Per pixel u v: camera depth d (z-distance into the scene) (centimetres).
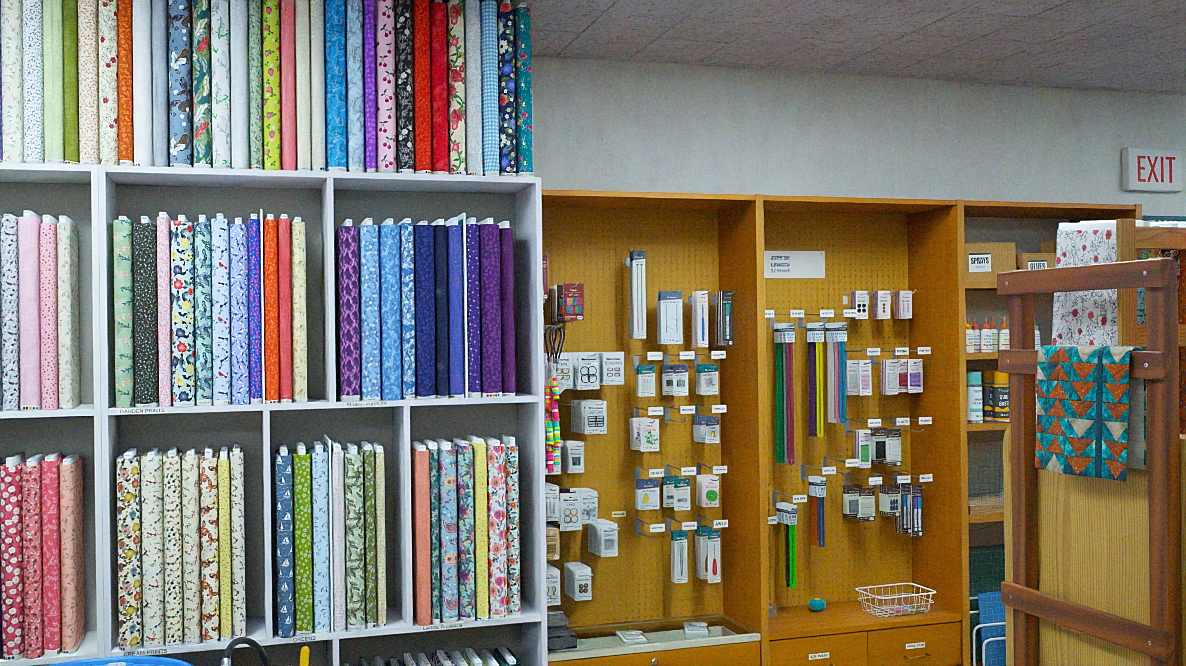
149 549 338.8
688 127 473.6
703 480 435.0
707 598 449.0
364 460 359.7
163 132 340.7
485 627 397.8
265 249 349.8
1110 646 224.5
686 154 473.2
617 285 439.0
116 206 363.7
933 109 508.1
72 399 337.3
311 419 381.0
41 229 332.2
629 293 440.4
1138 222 237.6
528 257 384.7
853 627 428.9
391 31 361.3
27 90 329.9
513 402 371.4
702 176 475.2
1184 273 240.4
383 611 361.2
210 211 372.1
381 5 360.1
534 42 434.0
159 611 340.4
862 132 497.5
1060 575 238.2
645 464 441.8
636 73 467.0
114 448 350.6
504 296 373.9
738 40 434.9
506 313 373.8
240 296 347.0
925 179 506.6
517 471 374.0
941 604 456.1
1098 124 534.3
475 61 368.7
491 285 368.4
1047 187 525.7
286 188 379.2
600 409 414.5
